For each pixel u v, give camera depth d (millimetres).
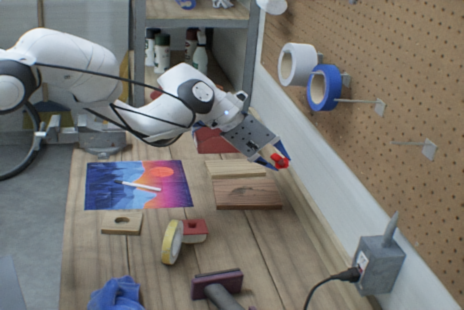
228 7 1945
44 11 3064
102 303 996
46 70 886
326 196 1290
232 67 2275
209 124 1204
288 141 1569
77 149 1738
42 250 2499
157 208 1441
